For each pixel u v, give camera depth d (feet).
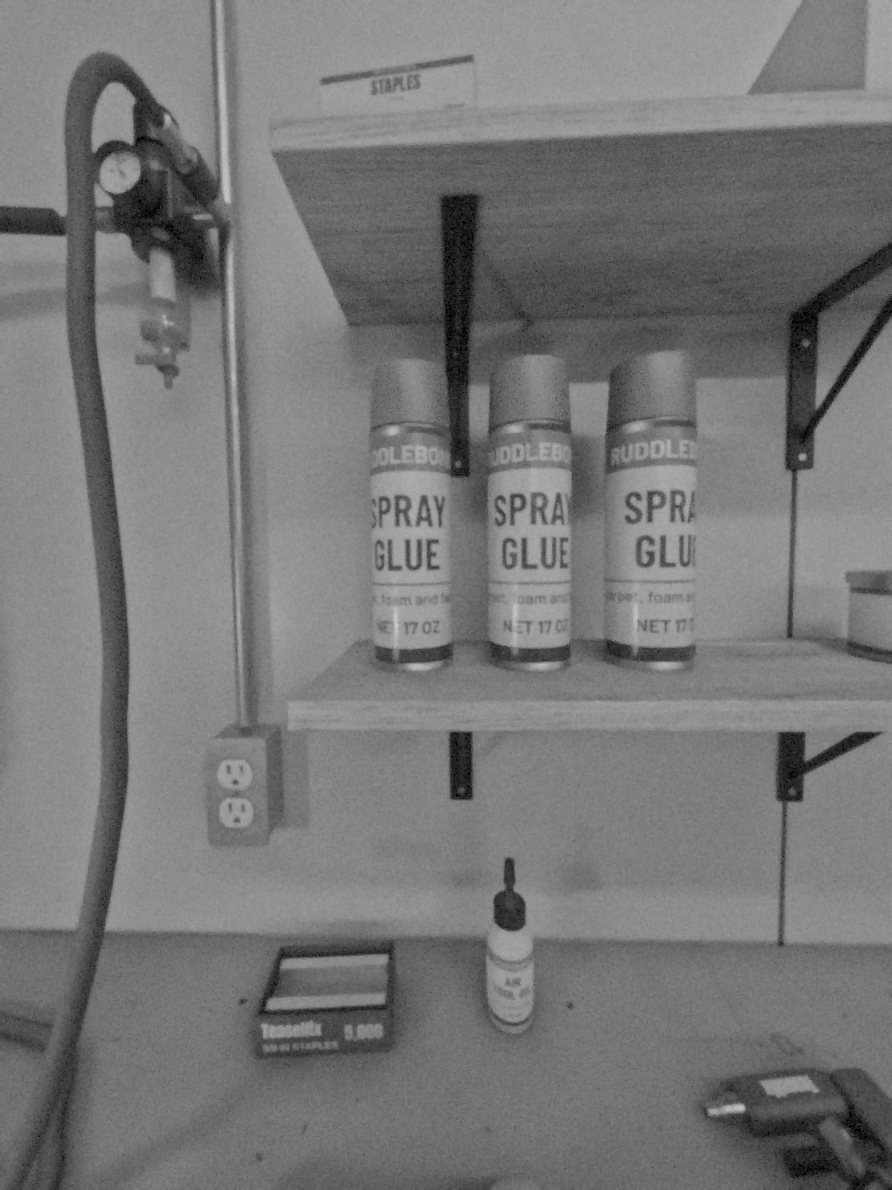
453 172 0.855
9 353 1.475
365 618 1.481
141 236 1.214
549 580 1.039
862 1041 1.168
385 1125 1.009
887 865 1.462
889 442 1.389
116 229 1.288
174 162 1.088
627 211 0.959
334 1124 1.012
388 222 0.981
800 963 1.391
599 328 1.405
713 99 0.775
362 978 1.292
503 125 0.789
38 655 1.528
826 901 1.475
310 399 1.448
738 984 1.327
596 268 1.149
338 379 1.441
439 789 1.504
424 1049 1.164
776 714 0.829
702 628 1.445
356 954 1.359
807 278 1.204
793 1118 0.970
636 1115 1.021
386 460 1.044
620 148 0.809
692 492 1.034
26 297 1.463
